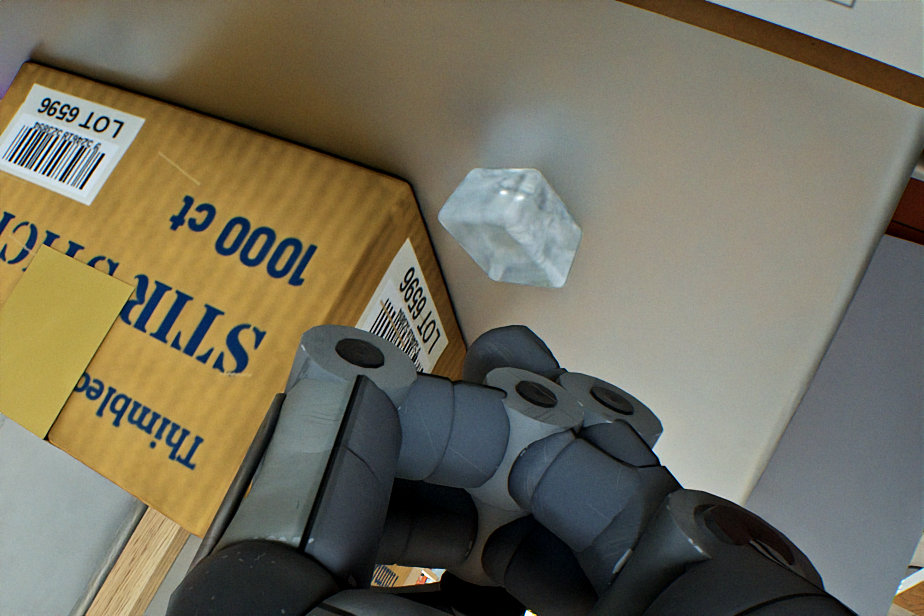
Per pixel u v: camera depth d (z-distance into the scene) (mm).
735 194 184
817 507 1309
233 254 289
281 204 288
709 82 158
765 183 175
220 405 274
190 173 306
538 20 171
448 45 196
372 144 264
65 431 293
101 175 320
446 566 137
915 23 111
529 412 119
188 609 78
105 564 968
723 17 137
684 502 104
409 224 285
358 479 95
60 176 328
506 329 152
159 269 297
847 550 1265
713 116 166
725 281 219
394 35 205
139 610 876
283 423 109
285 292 277
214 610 76
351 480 94
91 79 341
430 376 120
